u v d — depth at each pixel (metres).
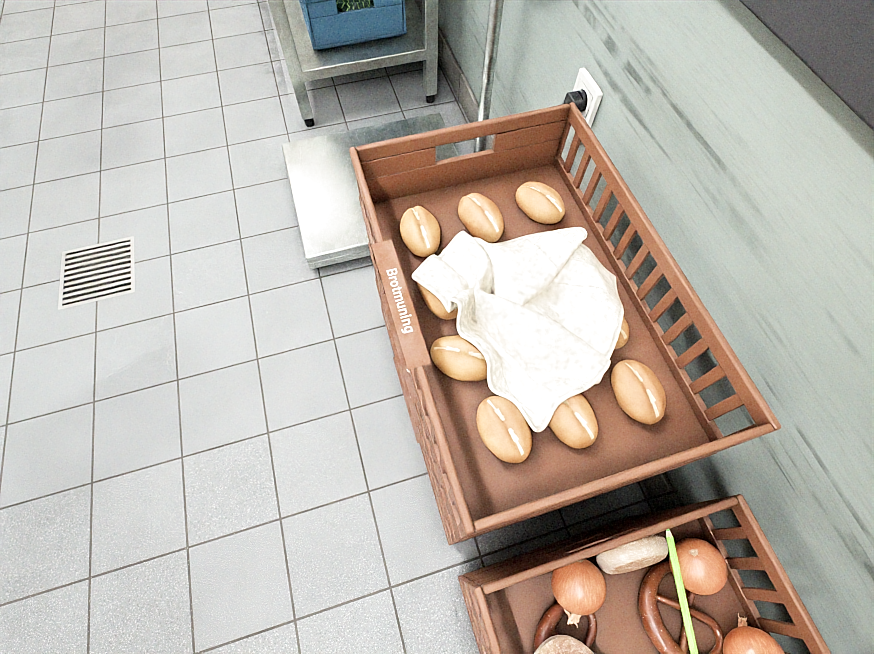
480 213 0.790
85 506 1.022
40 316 1.232
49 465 1.060
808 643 0.581
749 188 0.599
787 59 0.509
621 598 0.697
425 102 1.626
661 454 0.658
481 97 1.210
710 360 0.753
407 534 1.004
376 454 1.080
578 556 0.605
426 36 1.405
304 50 1.431
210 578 0.962
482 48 1.334
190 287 1.277
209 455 1.074
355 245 1.249
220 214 1.392
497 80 1.290
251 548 0.988
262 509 1.023
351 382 1.158
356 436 1.098
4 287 1.270
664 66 0.685
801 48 0.471
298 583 0.960
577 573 0.637
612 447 0.662
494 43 1.077
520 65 1.132
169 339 1.206
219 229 1.367
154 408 1.123
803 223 0.540
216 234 1.359
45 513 1.014
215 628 0.923
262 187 1.442
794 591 0.590
